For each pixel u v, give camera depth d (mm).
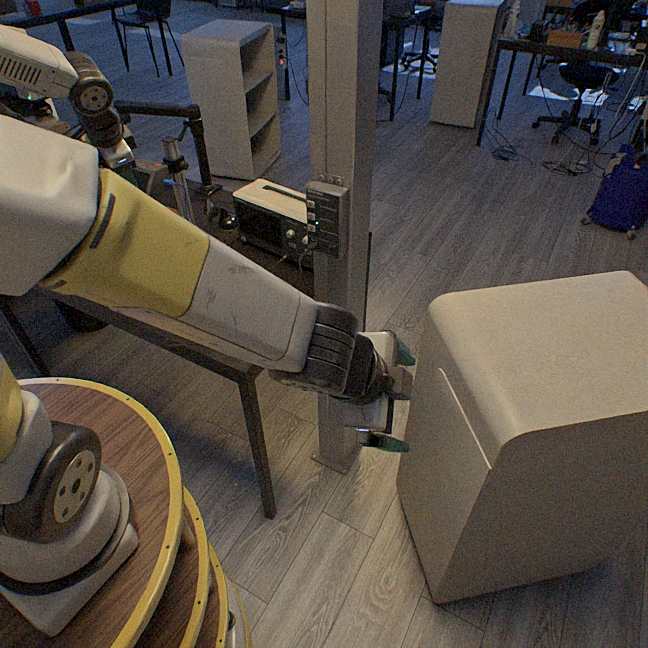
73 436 489
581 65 3744
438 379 1071
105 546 595
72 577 567
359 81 853
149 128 4052
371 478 1699
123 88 4813
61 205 229
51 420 513
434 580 1313
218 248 318
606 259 2671
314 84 884
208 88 2937
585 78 3525
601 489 1043
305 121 4169
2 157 225
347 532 1559
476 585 1344
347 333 430
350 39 803
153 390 1989
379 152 3703
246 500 1639
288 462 1745
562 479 966
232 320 328
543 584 1445
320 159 977
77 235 236
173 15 7330
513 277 2551
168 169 1298
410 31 6584
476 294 1068
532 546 1211
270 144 3632
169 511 681
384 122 4153
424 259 2670
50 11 3959
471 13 3487
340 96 873
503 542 1149
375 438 564
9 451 398
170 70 5082
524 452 854
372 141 991
